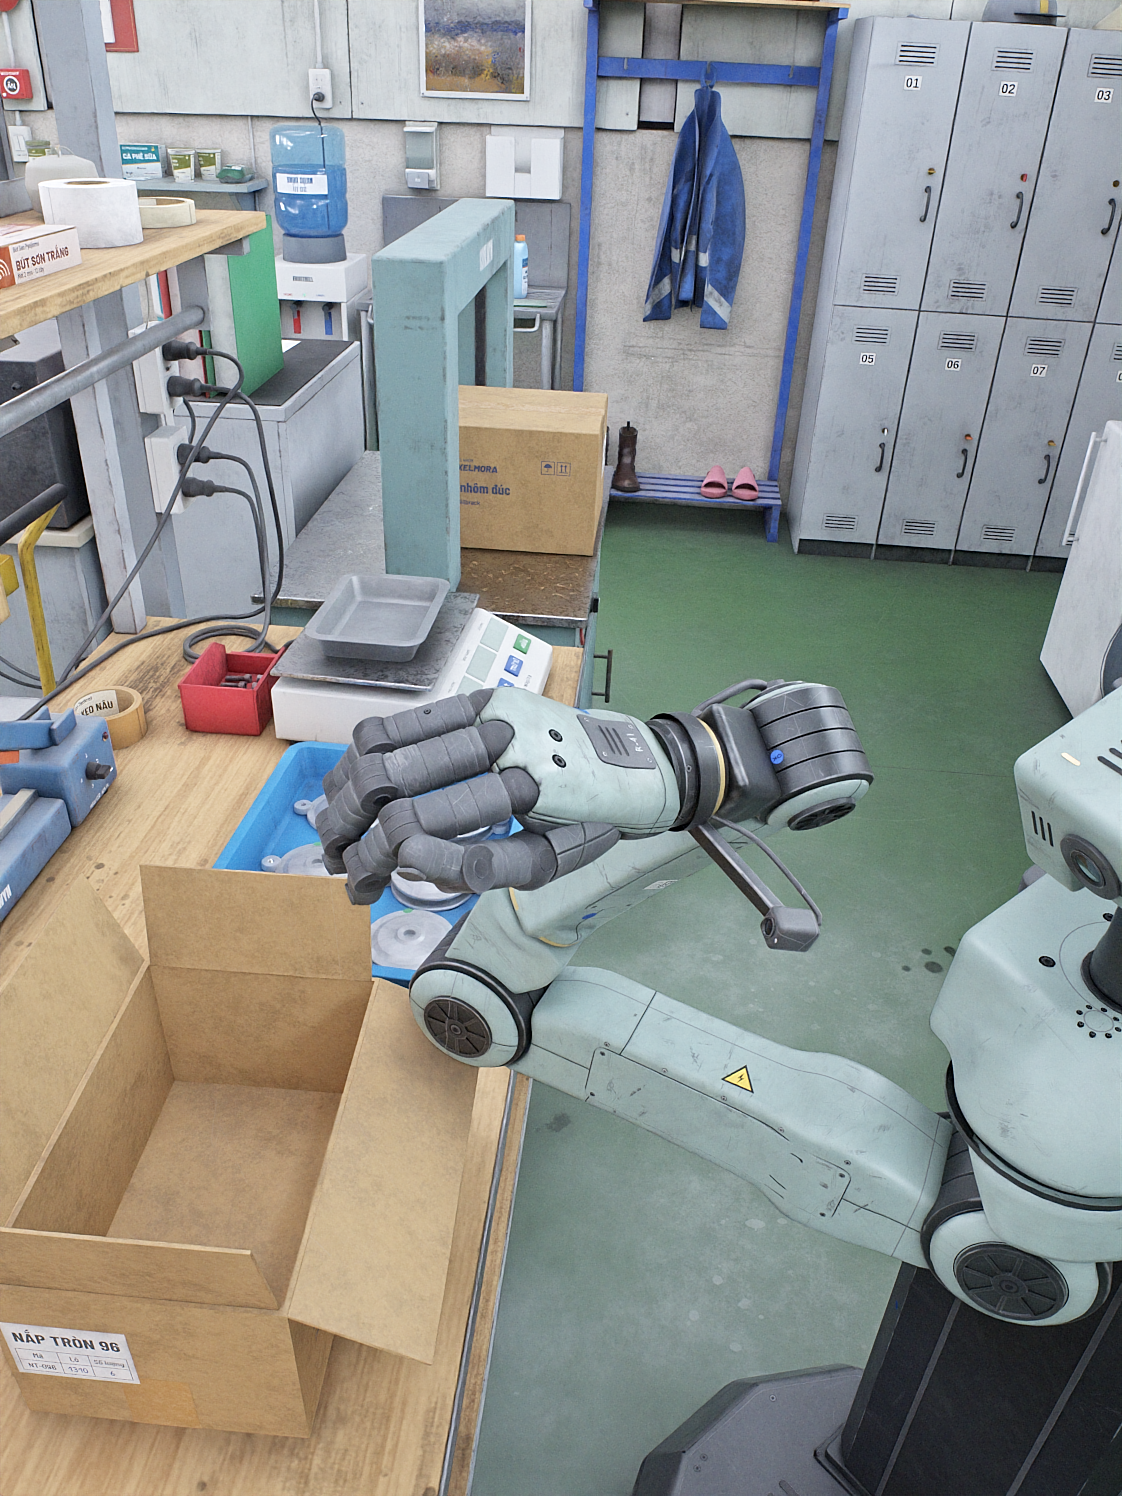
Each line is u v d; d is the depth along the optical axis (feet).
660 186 13.637
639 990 2.759
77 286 3.335
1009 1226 2.200
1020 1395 3.332
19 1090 2.531
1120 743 1.936
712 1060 2.611
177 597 6.259
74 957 2.825
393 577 5.352
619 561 13.972
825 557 14.333
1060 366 12.798
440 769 1.696
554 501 7.259
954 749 10.459
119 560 5.614
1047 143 11.629
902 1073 7.094
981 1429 3.521
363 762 1.699
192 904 2.998
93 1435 2.489
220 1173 3.067
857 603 13.166
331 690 4.798
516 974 2.654
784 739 2.068
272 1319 2.254
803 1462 4.279
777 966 7.895
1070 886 2.078
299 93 13.365
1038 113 11.492
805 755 2.048
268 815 4.345
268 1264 2.842
